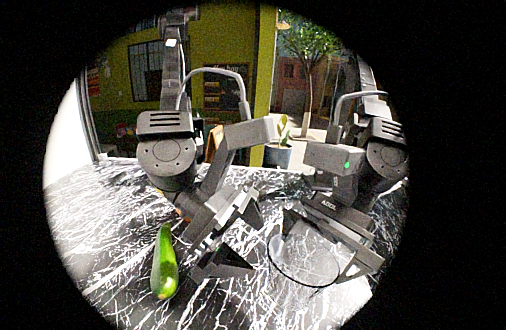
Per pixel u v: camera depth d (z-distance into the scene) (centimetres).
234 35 258.0
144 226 43.8
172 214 48.9
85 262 31.7
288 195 60.2
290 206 54.0
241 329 23.2
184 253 36.6
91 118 80.3
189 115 16.4
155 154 15.0
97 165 83.0
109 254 34.7
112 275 30.1
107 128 383.8
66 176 70.3
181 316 24.7
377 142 15.7
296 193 61.6
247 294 28.6
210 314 25.3
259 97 224.4
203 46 273.8
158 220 46.3
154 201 54.7
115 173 74.1
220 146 16.7
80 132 78.1
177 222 45.8
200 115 335.8
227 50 271.8
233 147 15.4
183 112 16.4
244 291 29.1
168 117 15.8
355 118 22.7
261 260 35.4
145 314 24.3
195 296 28.0
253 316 25.1
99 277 29.2
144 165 14.4
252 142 14.5
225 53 274.8
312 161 14.7
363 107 23.6
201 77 300.8
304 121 548.2
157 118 15.5
